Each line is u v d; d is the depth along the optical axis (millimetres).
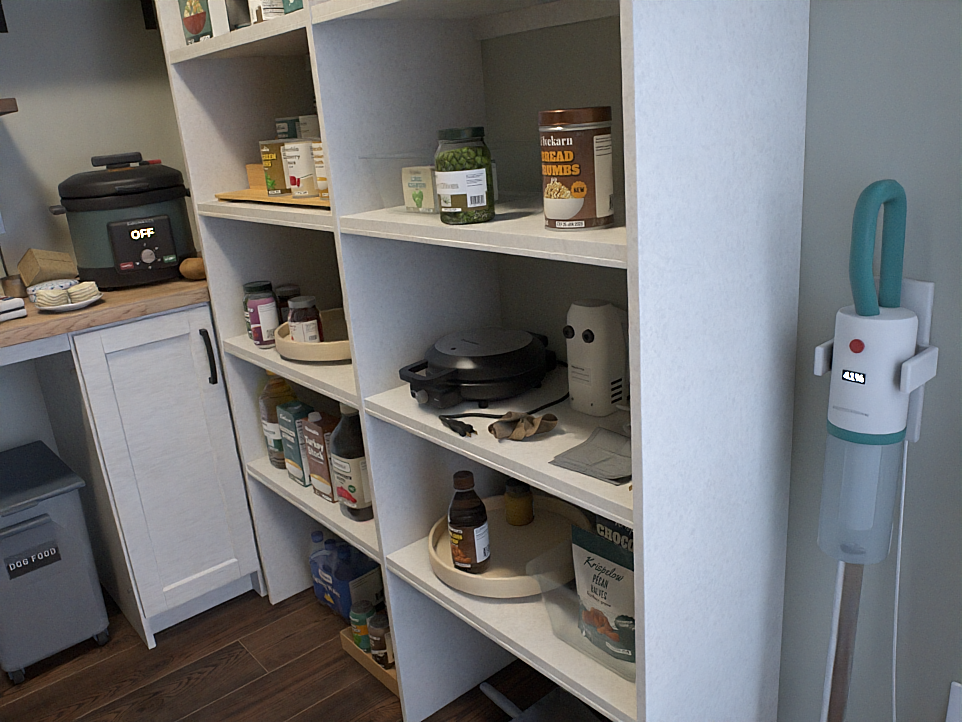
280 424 1926
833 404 1029
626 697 1165
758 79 974
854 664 1233
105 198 1914
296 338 1736
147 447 1956
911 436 1055
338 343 1674
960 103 917
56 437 2318
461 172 1130
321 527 2280
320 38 1294
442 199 1158
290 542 2222
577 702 1716
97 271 1978
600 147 994
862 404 992
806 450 1200
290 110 1978
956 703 1112
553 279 1525
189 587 2091
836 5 994
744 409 1103
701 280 976
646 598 1034
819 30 1019
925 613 1119
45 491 1903
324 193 1484
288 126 1724
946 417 1026
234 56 1830
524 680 1851
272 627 2124
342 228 1377
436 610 1716
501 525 1622
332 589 2112
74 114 2220
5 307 1749
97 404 1850
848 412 1007
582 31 1313
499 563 1488
